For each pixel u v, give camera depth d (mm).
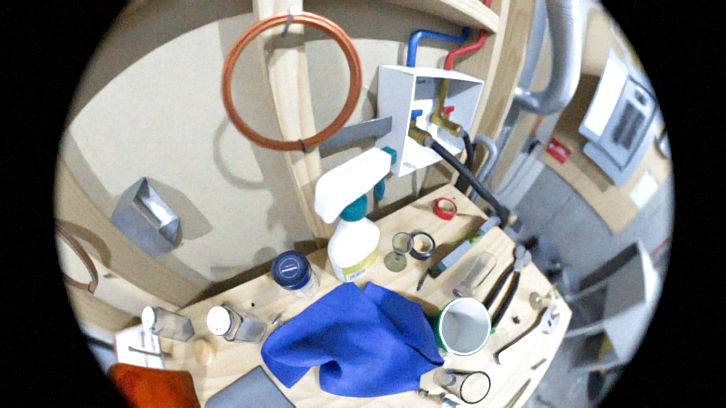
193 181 204
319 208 167
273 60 116
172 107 127
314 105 248
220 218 274
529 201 1139
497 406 126
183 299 247
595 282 601
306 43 176
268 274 305
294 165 204
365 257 255
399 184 526
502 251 337
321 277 309
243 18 111
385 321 248
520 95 504
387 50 235
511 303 256
